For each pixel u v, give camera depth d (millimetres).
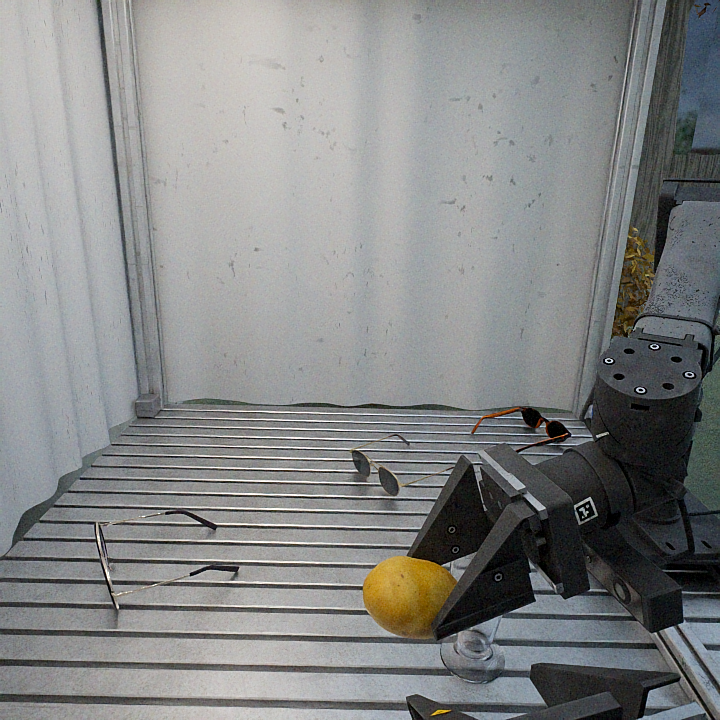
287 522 800
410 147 1050
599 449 400
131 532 769
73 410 902
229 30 1000
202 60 1019
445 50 1011
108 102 1008
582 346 1154
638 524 737
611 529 409
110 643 588
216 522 795
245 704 534
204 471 929
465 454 1009
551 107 1038
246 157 1058
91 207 964
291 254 1113
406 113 1032
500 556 366
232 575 692
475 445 1044
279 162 1058
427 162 1065
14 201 748
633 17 966
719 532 741
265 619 625
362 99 1026
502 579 370
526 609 650
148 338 1117
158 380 1143
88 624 612
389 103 1035
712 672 536
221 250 1123
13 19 730
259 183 1069
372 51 1007
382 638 608
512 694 542
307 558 726
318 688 543
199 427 1093
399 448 1025
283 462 965
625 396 347
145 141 1048
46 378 852
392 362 1184
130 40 964
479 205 1085
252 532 775
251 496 870
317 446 1025
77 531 768
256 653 581
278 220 1090
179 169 1073
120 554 724
